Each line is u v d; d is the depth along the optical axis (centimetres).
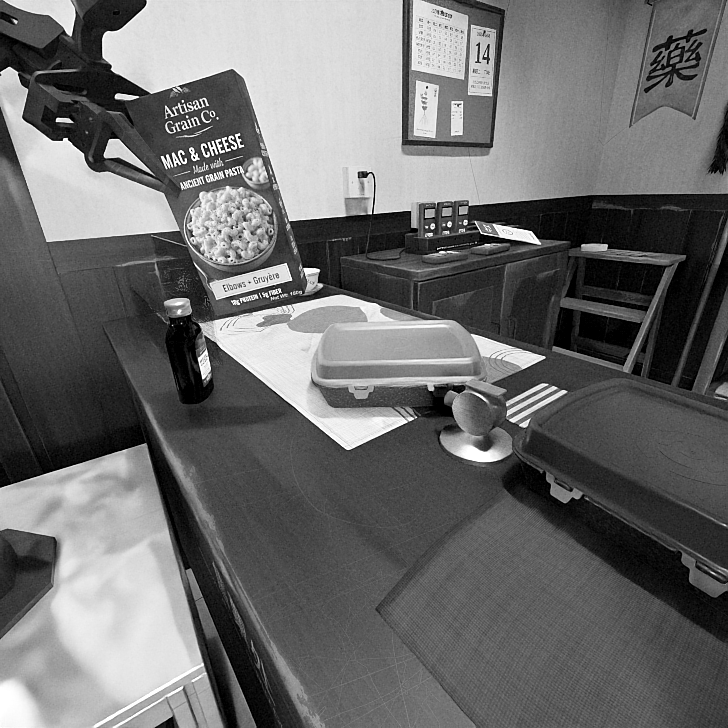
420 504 36.7
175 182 38.1
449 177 146.6
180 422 51.5
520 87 153.6
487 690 23.0
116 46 82.2
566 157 184.9
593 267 219.2
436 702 22.6
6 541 51.1
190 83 35.2
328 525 34.8
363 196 123.8
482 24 132.7
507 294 124.8
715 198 172.2
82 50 35.4
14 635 44.7
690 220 180.9
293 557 31.9
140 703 38.6
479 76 138.7
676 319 195.2
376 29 113.3
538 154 172.4
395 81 121.8
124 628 44.9
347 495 38.1
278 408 53.8
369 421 49.7
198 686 41.9
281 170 109.9
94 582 50.5
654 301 175.5
